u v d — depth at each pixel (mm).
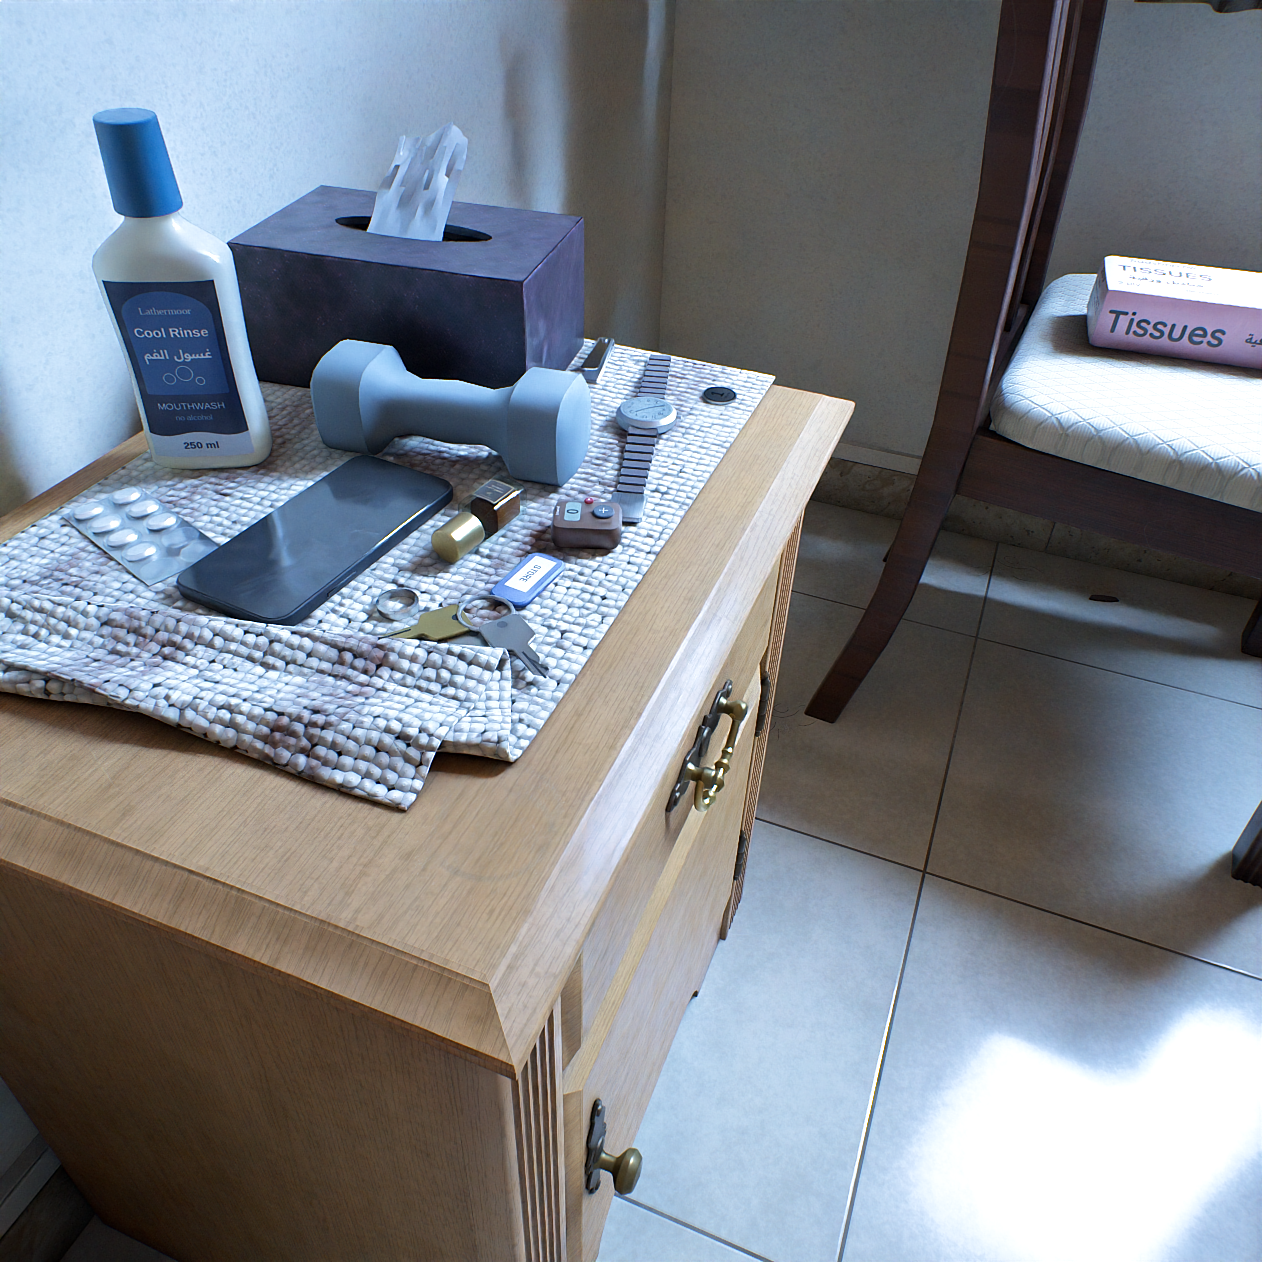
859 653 1209
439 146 645
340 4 762
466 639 500
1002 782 1223
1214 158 1234
